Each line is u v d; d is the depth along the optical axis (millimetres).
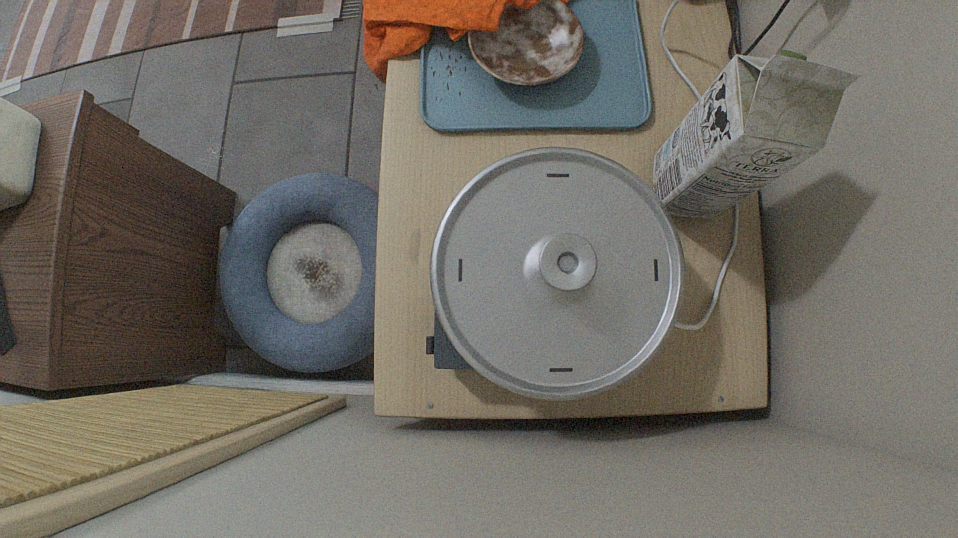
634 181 413
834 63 377
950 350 257
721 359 497
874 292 345
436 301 403
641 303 407
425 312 508
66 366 507
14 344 468
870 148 342
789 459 340
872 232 347
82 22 1059
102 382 576
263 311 854
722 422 518
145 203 683
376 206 870
